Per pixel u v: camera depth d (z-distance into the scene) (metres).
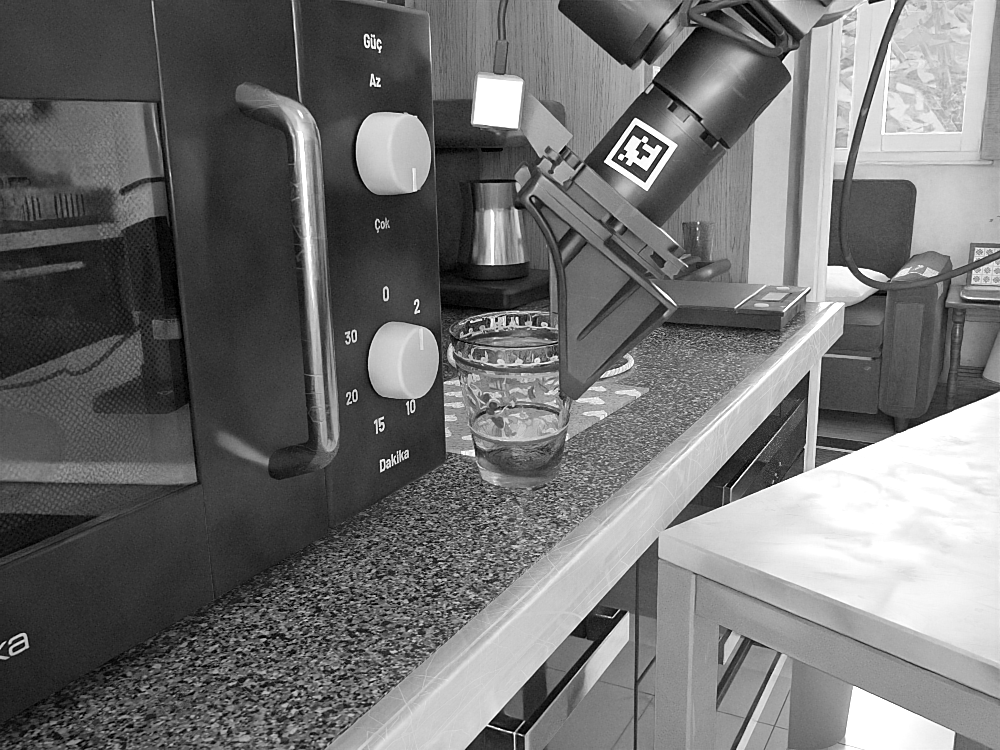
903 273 3.472
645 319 0.512
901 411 3.465
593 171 0.496
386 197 0.483
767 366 0.839
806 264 1.767
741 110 0.493
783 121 1.729
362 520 0.520
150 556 0.369
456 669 0.372
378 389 0.486
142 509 0.364
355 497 0.485
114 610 0.356
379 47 0.465
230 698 0.356
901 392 3.444
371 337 0.483
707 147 0.499
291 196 0.384
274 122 0.380
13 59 0.300
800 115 1.790
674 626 0.528
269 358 0.418
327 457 0.411
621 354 0.514
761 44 0.468
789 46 0.478
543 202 0.474
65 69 0.316
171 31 0.353
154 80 0.349
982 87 3.907
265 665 0.378
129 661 0.383
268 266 0.412
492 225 1.155
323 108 0.433
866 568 0.476
